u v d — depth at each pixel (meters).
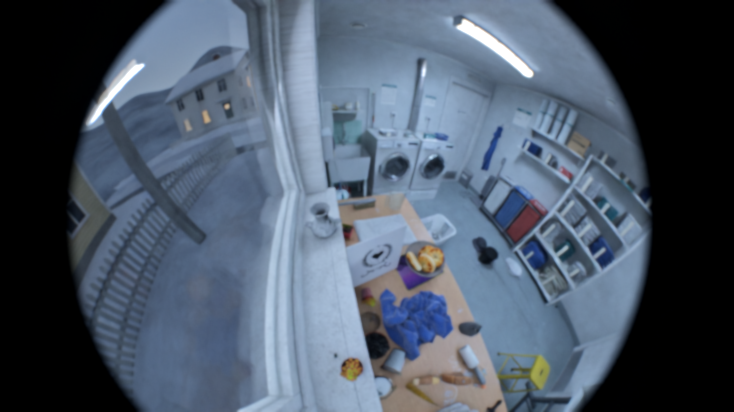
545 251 1.363
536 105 1.060
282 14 0.219
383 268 0.704
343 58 1.285
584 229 0.673
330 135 1.030
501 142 1.958
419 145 1.867
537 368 0.395
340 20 0.701
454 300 0.632
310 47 0.352
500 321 1.151
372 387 0.282
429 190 2.454
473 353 0.410
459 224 2.236
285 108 0.479
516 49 0.422
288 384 0.208
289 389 0.200
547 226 1.249
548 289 1.132
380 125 2.069
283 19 0.237
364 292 0.635
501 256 1.780
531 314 1.095
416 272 0.672
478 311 1.287
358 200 1.047
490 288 1.460
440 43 0.939
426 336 0.486
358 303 0.641
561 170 0.948
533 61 0.418
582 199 0.764
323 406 0.235
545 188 1.340
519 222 1.687
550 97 0.777
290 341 0.296
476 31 0.434
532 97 1.059
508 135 1.769
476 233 2.105
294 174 0.679
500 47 0.483
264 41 0.240
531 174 1.542
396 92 1.718
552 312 0.999
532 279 1.438
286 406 0.149
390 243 0.597
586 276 0.653
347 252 0.513
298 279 0.468
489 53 0.729
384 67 1.435
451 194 2.819
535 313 1.085
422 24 0.644
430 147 1.828
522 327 1.021
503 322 1.133
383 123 2.052
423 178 2.246
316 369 0.314
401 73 1.513
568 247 0.916
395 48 1.240
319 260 0.576
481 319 1.216
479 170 2.655
